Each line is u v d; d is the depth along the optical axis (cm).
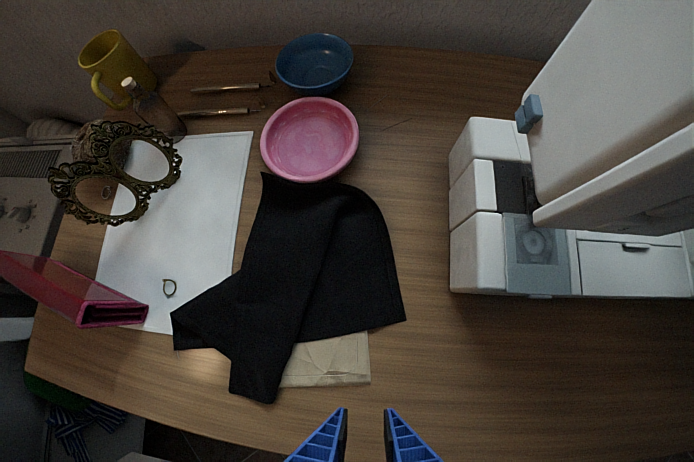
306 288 26.6
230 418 24.6
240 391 25.2
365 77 35.7
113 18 35.5
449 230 29.0
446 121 33.0
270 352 25.2
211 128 34.8
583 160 9.9
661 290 17.9
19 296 67.3
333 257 28.3
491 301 26.7
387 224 29.6
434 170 31.1
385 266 28.1
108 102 31.5
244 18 37.0
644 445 20.8
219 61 38.6
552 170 12.0
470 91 34.2
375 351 26.0
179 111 36.2
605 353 24.1
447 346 25.7
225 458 83.8
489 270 19.4
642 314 24.9
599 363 23.9
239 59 38.4
